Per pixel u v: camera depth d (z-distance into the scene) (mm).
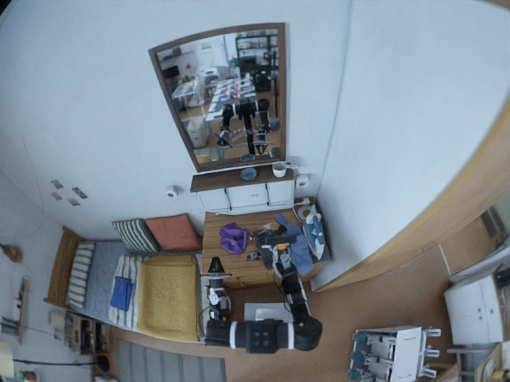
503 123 81
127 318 955
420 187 309
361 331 1230
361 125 524
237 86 574
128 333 1270
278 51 473
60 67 277
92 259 1353
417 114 273
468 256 1369
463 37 82
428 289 1319
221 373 1104
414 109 277
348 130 623
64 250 1173
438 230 453
